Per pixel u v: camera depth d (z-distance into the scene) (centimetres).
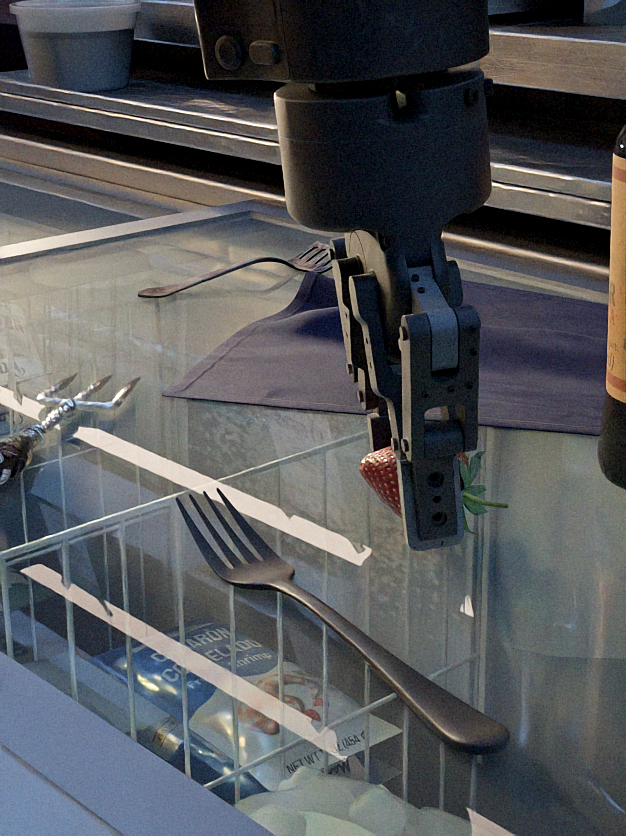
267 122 124.3
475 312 51.0
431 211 52.5
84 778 43.6
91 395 75.4
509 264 99.3
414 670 48.9
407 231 52.5
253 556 57.6
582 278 95.7
